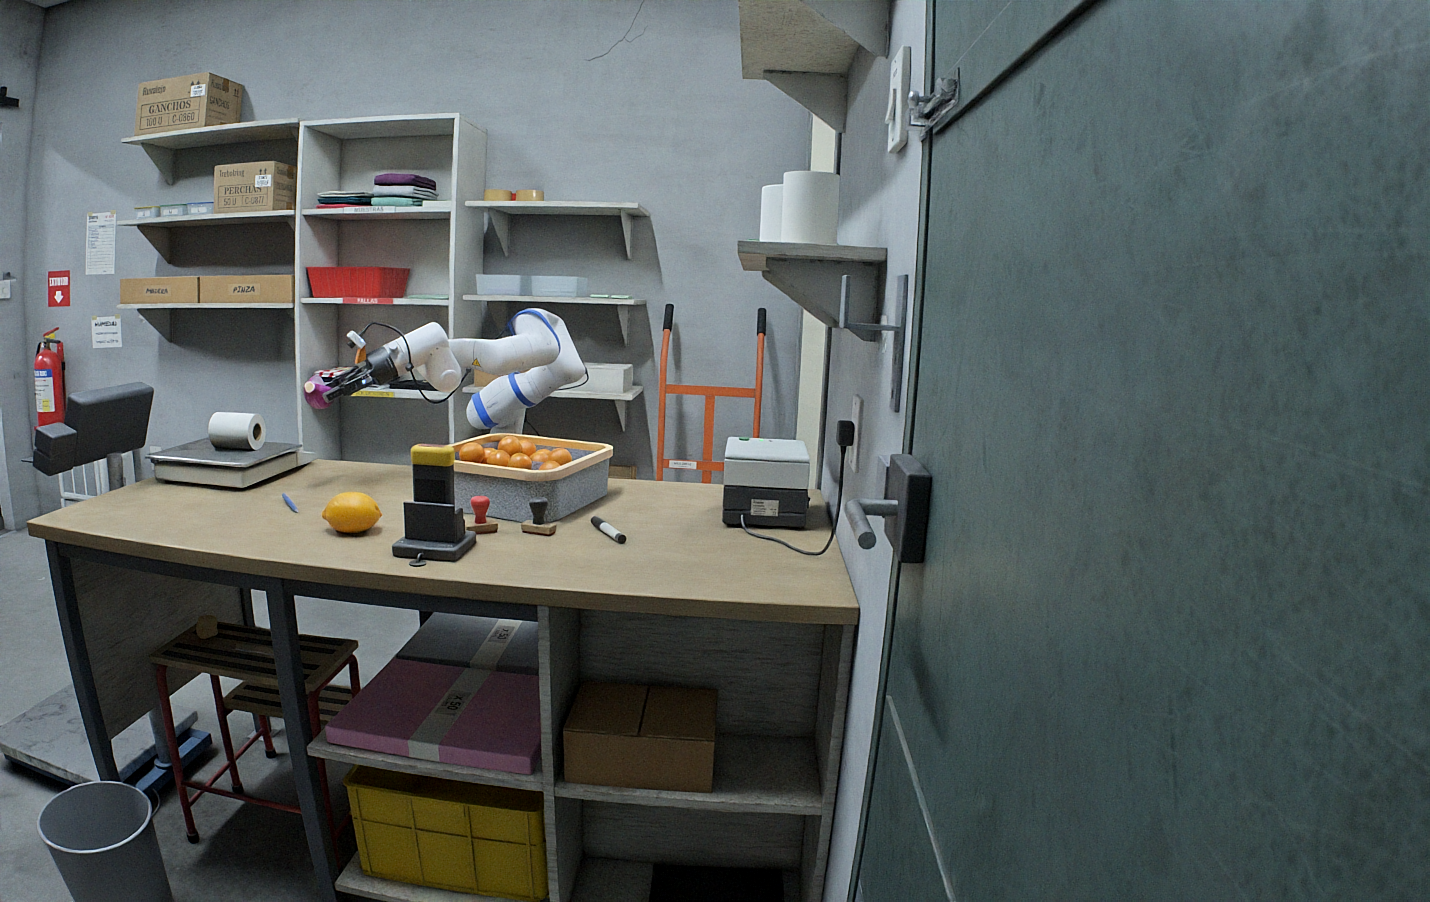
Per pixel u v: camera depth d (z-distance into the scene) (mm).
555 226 3032
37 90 3031
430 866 1316
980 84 586
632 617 1370
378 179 2757
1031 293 489
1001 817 465
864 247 1029
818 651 1362
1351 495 191
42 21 2960
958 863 539
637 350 3095
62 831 1119
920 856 630
